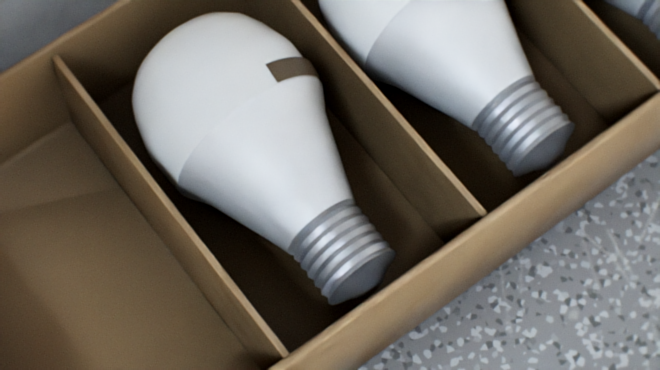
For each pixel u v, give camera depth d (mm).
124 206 489
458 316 475
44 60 464
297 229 445
